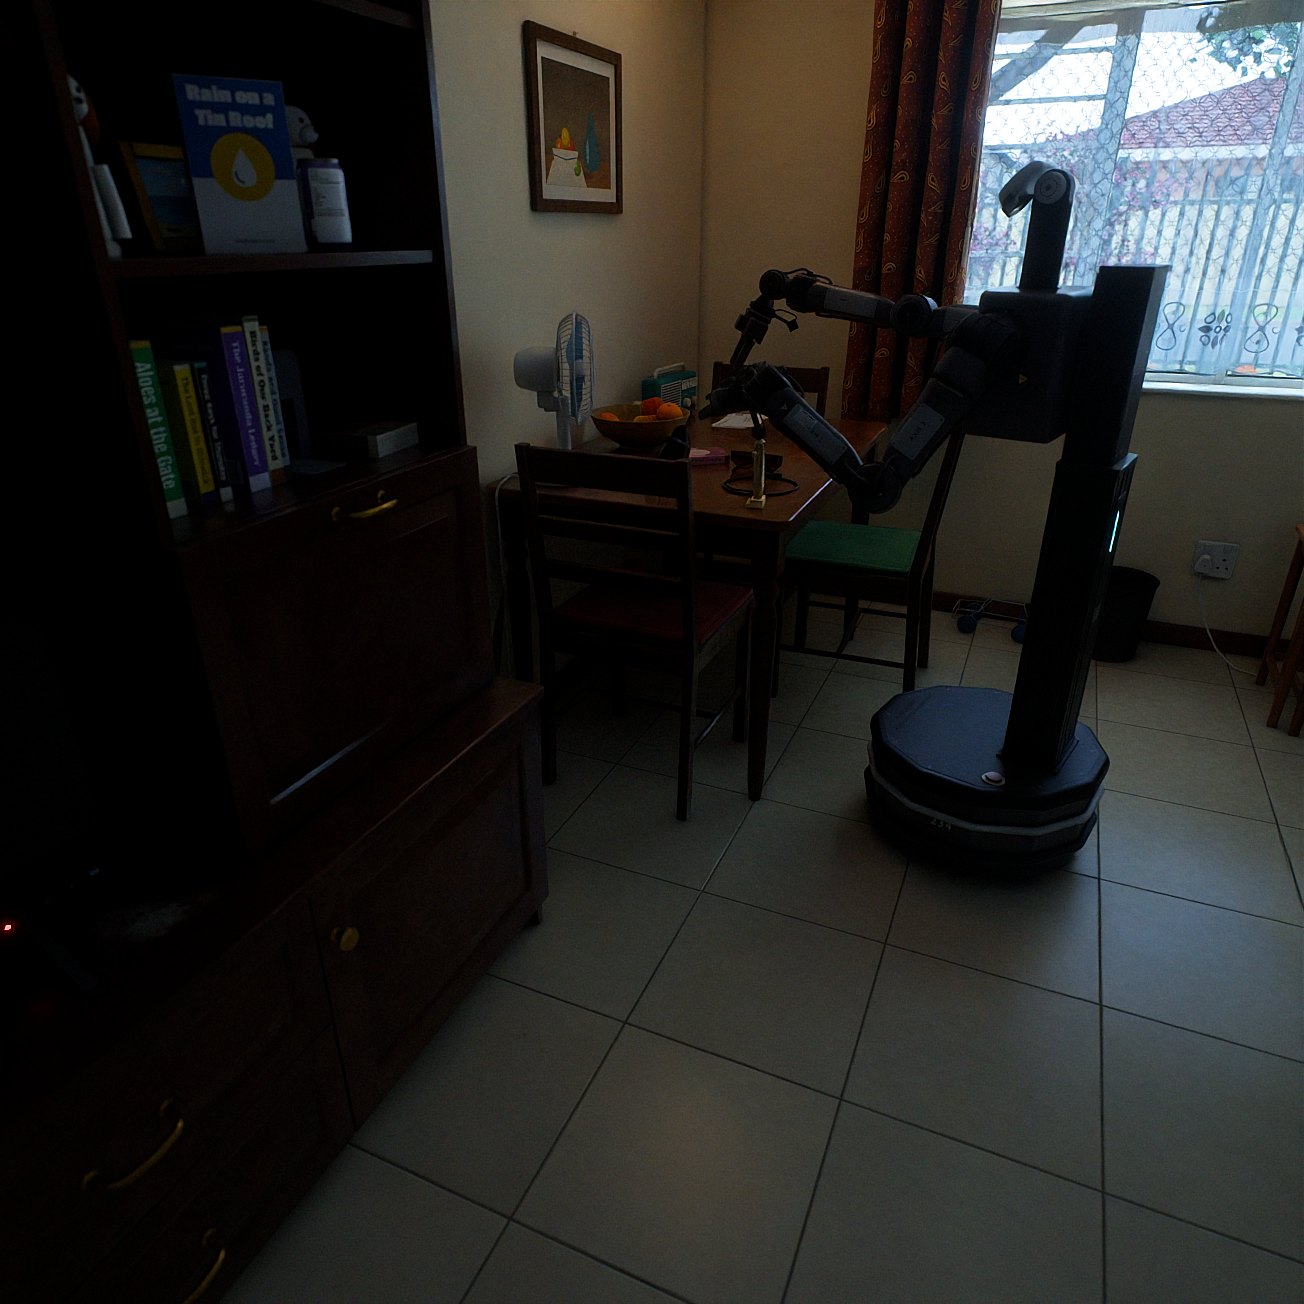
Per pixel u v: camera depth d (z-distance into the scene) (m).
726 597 2.335
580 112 2.385
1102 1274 1.264
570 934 1.880
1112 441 1.683
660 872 2.060
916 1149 1.437
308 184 1.230
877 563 2.575
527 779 1.708
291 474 1.315
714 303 3.374
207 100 1.107
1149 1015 1.680
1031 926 1.895
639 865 2.083
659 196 2.924
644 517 2.134
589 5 2.356
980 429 1.768
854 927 1.895
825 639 3.226
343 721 1.336
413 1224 1.333
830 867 2.074
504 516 2.271
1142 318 1.589
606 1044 1.626
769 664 2.143
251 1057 1.158
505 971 1.787
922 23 2.629
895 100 2.855
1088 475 1.714
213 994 1.071
